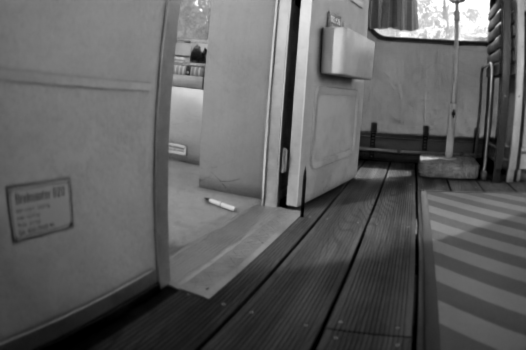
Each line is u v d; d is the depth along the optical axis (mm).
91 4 455
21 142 339
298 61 1258
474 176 1751
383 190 1542
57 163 394
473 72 2203
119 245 495
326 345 471
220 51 1386
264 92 1332
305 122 1244
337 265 793
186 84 1778
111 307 441
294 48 1338
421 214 1205
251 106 1337
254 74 1347
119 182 511
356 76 1419
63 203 394
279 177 1219
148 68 588
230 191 1322
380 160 2271
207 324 495
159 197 601
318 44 1319
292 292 649
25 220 327
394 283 702
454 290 645
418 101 2262
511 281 651
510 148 1675
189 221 975
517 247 841
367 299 632
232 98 1357
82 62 444
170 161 1715
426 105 2246
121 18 518
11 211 308
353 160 1697
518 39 1701
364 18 1770
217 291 613
